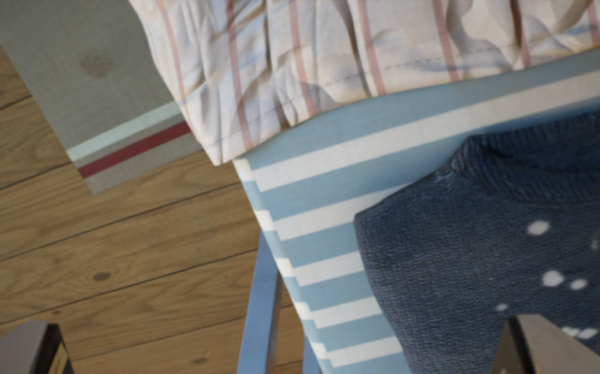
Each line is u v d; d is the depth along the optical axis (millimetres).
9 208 1434
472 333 327
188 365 1639
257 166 336
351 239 354
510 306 321
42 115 1305
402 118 314
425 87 305
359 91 307
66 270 1514
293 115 316
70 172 1372
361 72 301
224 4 287
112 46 1208
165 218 1415
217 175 1348
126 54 1215
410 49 293
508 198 306
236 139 323
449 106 309
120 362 1655
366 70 301
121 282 1518
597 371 114
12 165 1374
